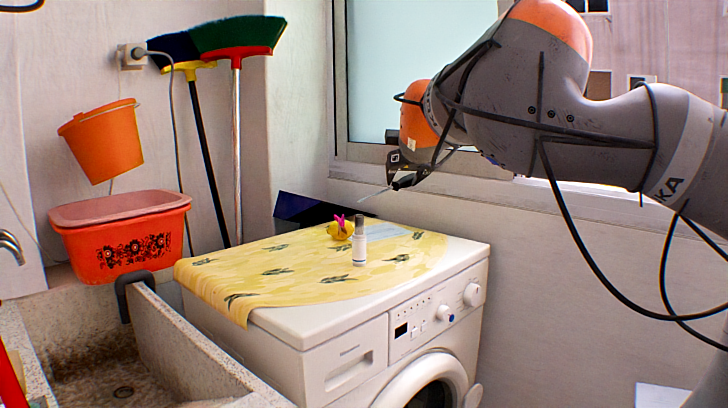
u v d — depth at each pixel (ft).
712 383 1.456
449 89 2.037
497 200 3.635
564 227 3.205
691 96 1.270
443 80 1.929
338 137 4.903
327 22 4.677
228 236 4.694
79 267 3.158
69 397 3.003
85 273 3.168
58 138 3.552
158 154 4.341
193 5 4.313
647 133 1.275
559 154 1.411
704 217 1.274
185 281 3.016
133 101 3.441
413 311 2.843
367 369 2.588
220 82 4.727
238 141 4.141
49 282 3.234
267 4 4.144
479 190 3.741
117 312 3.505
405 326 2.795
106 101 3.845
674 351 2.633
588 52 1.454
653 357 2.761
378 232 3.894
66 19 3.384
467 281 3.320
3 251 2.808
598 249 3.025
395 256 3.284
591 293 3.107
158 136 4.310
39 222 3.513
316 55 4.697
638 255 2.798
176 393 3.069
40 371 1.995
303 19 4.491
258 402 1.951
